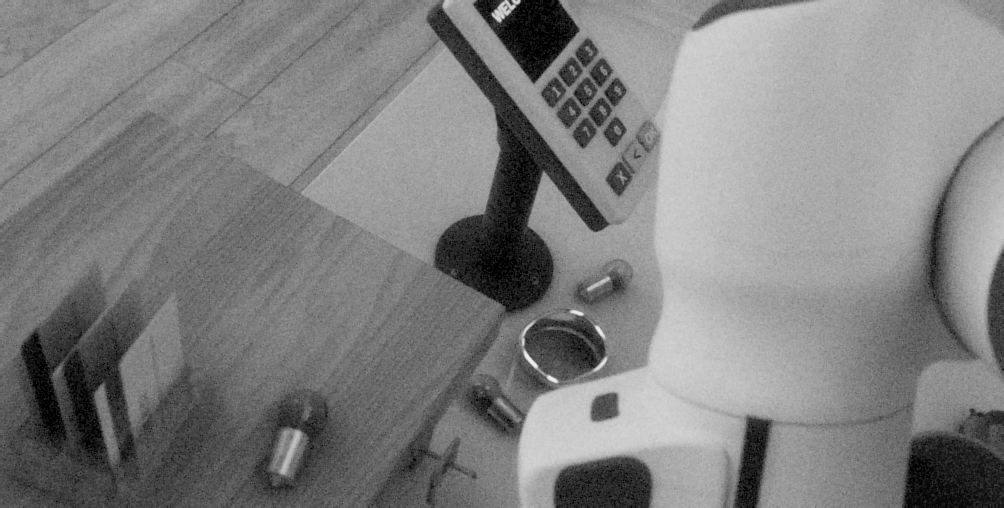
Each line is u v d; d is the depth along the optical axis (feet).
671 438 1.077
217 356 1.654
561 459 1.105
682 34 3.266
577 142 2.029
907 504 2.249
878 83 0.954
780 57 0.962
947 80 1.003
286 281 1.768
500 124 2.156
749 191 0.989
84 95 6.760
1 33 6.976
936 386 2.578
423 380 1.693
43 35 7.034
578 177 2.047
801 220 0.976
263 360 1.664
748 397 1.036
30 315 1.641
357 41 7.561
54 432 1.449
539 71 2.005
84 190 1.813
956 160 1.039
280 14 7.596
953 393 2.573
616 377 1.280
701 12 3.386
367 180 2.672
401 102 2.875
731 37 0.993
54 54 6.941
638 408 1.164
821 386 1.022
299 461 1.521
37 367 1.330
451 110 2.890
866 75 0.951
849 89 0.952
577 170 2.036
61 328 1.350
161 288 1.715
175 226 1.799
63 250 1.728
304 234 1.838
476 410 2.303
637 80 3.093
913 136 0.979
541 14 2.048
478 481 2.196
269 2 7.657
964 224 0.983
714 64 1.005
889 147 0.968
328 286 1.777
